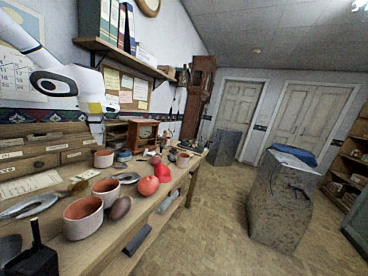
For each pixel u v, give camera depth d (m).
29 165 0.476
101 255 0.289
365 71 1.839
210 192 1.577
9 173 0.438
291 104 2.260
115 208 0.357
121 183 0.515
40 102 0.561
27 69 0.499
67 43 0.584
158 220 0.911
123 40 0.639
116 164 0.661
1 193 0.388
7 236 0.274
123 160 0.691
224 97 2.803
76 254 0.278
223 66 2.611
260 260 0.914
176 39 1.267
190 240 0.969
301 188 0.858
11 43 0.360
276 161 1.005
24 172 0.470
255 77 2.420
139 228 0.451
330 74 2.000
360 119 1.823
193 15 1.311
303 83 2.138
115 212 0.351
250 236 1.070
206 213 1.247
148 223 0.876
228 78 2.607
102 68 0.732
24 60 0.487
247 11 1.145
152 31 0.983
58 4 0.527
